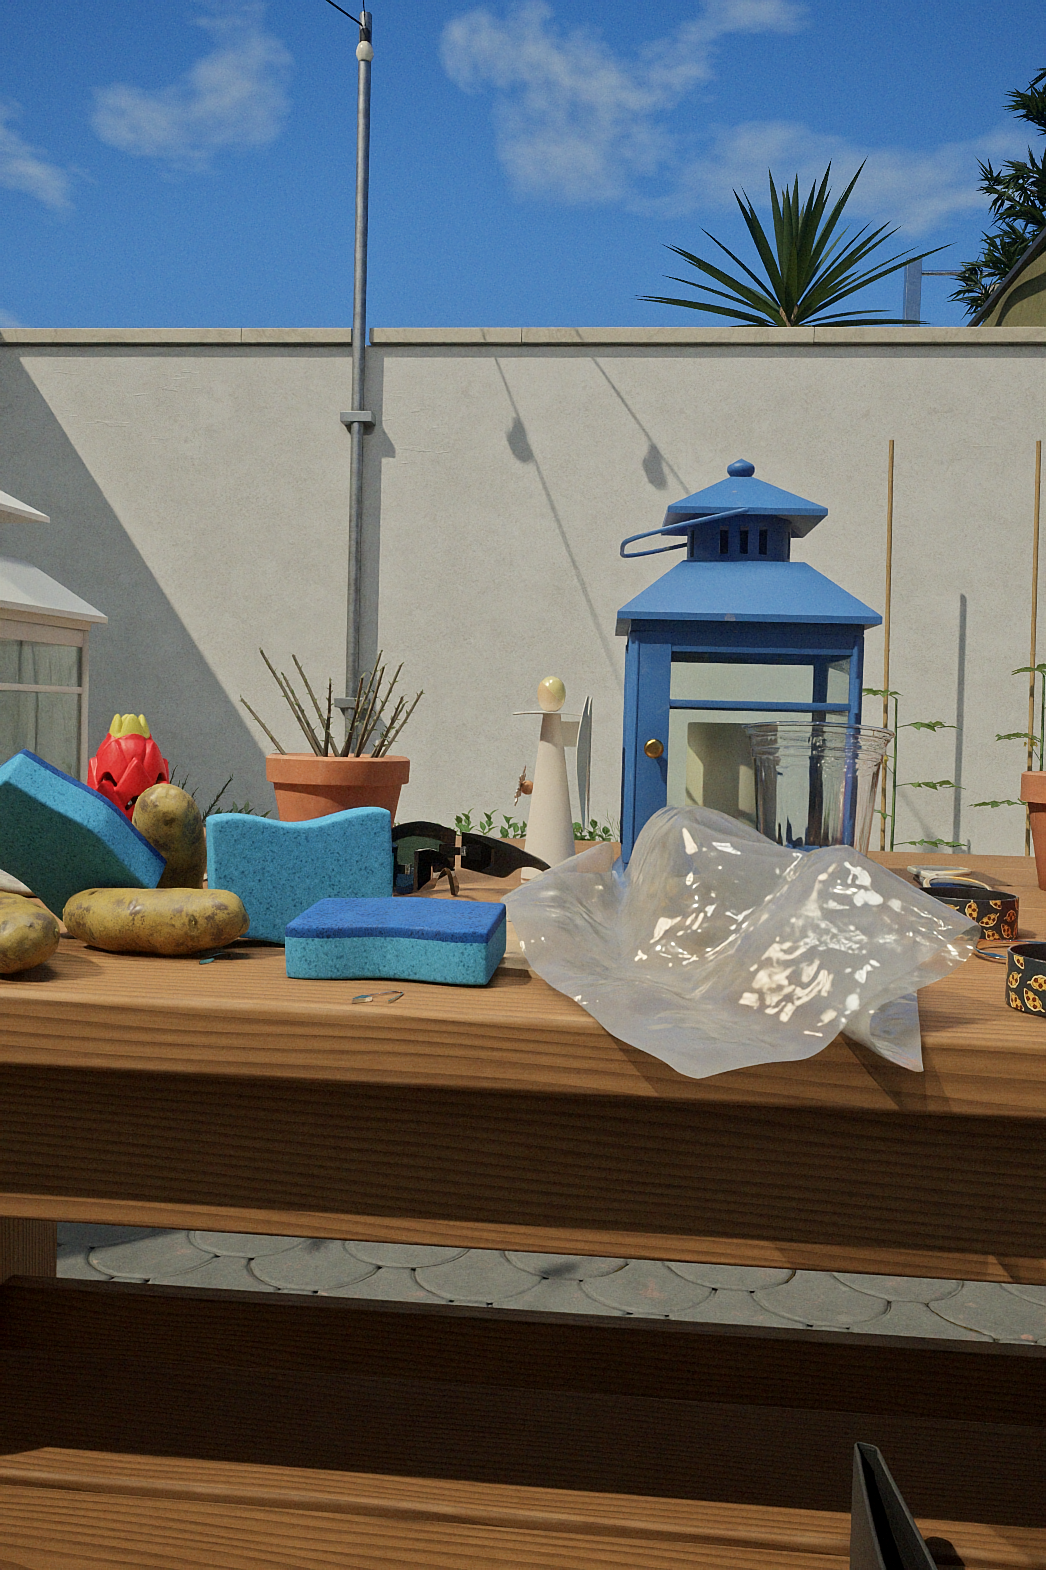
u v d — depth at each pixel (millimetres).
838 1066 545
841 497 3095
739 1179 599
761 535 1005
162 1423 783
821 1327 1892
